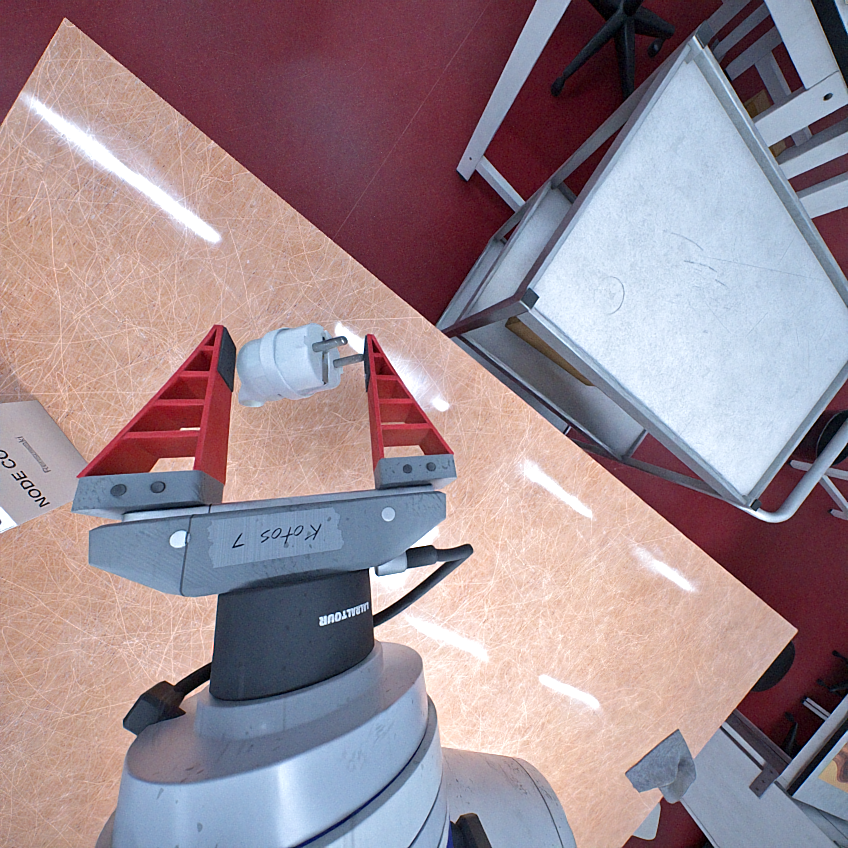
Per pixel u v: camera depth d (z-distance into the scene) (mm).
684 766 836
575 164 695
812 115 543
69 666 448
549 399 913
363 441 473
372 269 1196
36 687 445
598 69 1221
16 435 336
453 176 1189
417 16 1058
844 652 2633
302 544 110
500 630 615
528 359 871
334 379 169
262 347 151
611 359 543
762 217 549
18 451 332
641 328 543
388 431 148
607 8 1085
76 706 463
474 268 1099
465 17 1089
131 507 109
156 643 469
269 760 71
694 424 617
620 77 1173
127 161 346
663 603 705
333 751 74
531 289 459
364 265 1187
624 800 843
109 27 905
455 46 1101
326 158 1088
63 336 367
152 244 366
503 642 623
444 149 1162
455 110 1143
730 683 834
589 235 486
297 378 153
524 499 560
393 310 442
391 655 127
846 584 2413
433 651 589
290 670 90
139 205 356
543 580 611
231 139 1020
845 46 466
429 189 1180
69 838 506
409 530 123
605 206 482
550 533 590
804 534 2158
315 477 468
